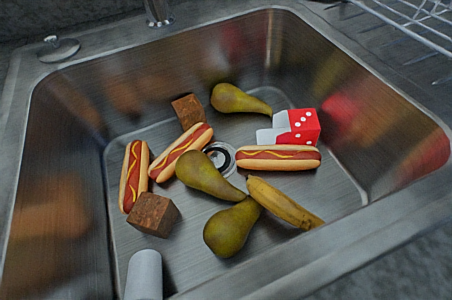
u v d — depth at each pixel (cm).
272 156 41.1
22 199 25.1
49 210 28.1
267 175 42.5
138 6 47.3
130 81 43.4
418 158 28.0
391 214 19.9
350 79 34.5
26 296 21.3
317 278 17.5
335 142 42.4
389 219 19.7
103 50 39.0
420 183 21.2
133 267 30.8
